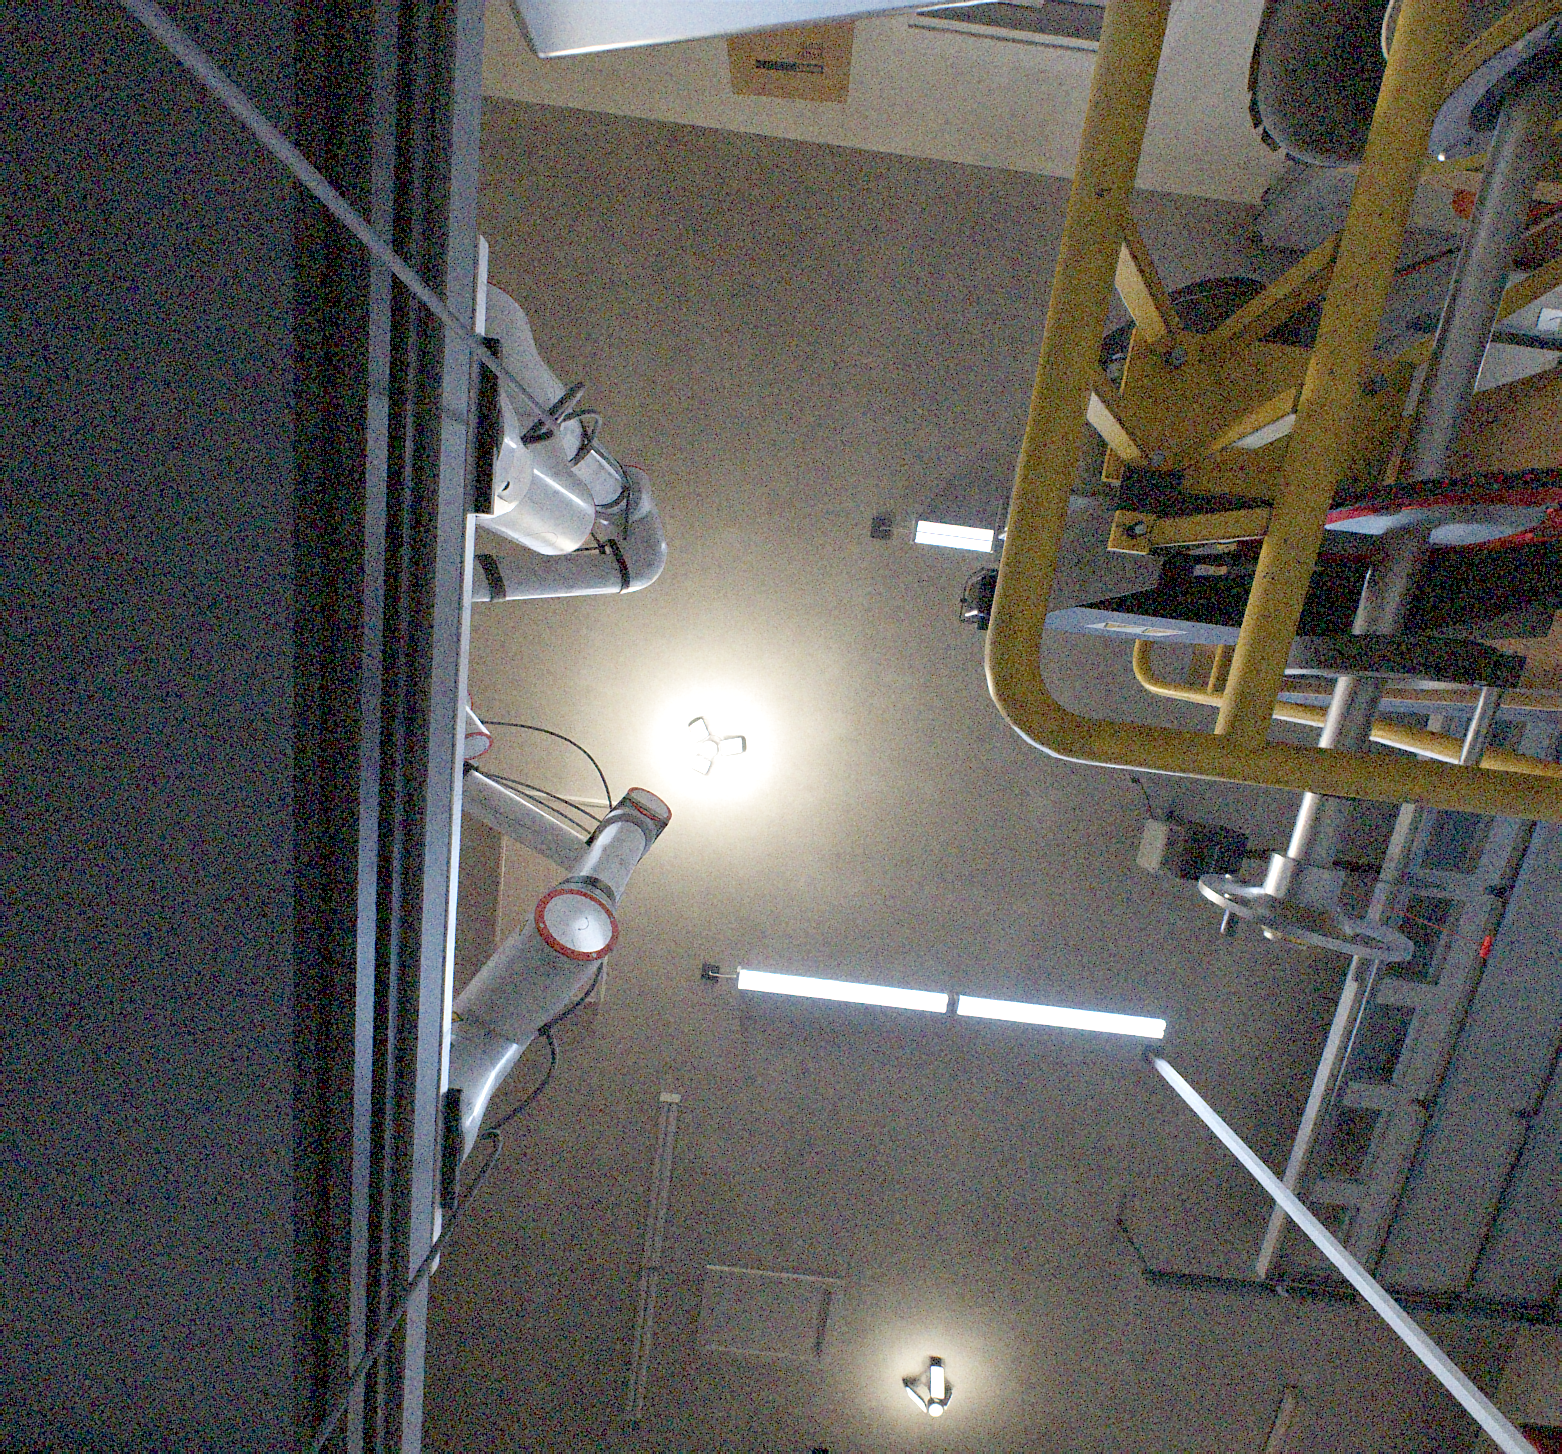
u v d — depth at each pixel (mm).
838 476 2214
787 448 2199
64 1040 375
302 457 276
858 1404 2913
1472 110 330
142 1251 401
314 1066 329
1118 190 245
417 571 325
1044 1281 2792
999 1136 2666
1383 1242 2451
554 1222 2750
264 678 337
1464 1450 2943
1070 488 269
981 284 2108
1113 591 386
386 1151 371
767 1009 2570
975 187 2058
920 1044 2594
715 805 2422
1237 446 322
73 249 302
